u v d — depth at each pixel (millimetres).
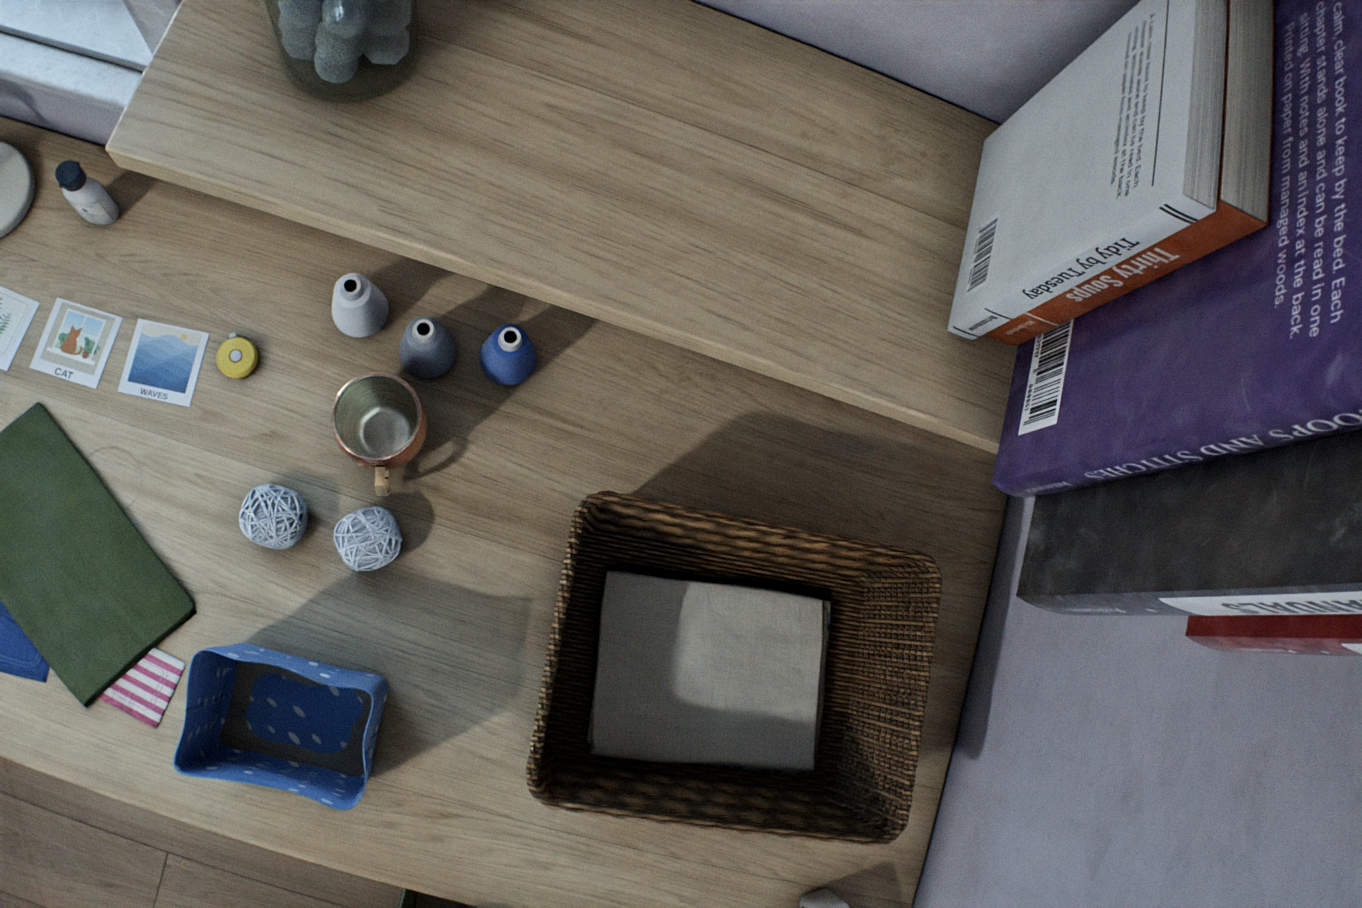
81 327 937
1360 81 307
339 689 941
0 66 742
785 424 1100
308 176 456
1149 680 797
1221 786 670
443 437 1010
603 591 995
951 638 1103
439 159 473
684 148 504
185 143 444
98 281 950
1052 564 479
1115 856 756
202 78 451
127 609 899
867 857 1036
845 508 1100
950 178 540
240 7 462
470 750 962
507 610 995
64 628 878
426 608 977
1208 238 364
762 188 511
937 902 997
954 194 538
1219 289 365
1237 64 354
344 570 964
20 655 868
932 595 938
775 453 1092
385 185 464
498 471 1018
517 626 995
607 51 504
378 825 927
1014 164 496
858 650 1061
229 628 926
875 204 525
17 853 1438
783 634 1030
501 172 479
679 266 492
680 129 506
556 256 478
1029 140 486
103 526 906
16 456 895
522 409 1035
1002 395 523
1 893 1417
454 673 972
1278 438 327
